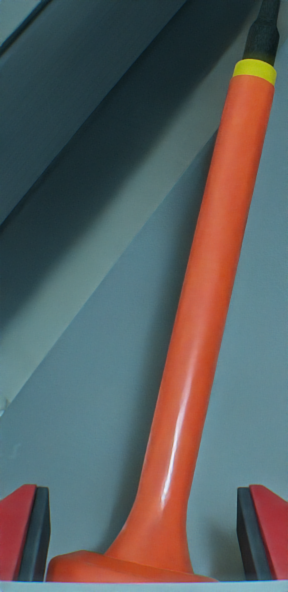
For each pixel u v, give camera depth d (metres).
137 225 0.273
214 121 0.290
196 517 0.236
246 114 0.182
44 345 0.255
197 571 0.230
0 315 0.258
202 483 0.240
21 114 0.247
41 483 0.237
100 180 0.278
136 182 0.279
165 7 0.295
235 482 0.241
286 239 0.272
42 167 0.274
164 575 0.146
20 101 0.243
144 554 0.152
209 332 0.168
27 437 0.242
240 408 0.250
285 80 0.296
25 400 0.246
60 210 0.273
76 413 0.246
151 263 0.266
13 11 0.230
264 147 0.285
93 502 0.236
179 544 0.156
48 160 0.275
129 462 0.241
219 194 0.176
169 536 0.155
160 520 0.156
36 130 0.259
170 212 0.274
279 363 0.256
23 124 0.250
